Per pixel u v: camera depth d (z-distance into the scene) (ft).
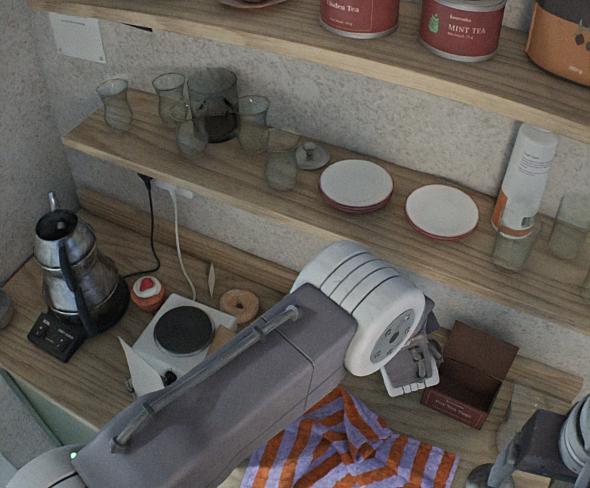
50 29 3.707
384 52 2.101
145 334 3.802
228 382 1.356
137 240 4.645
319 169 3.085
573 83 1.984
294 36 2.191
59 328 3.901
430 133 2.887
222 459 1.303
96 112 3.514
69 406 3.581
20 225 4.412
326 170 2.958
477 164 2.868
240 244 4.279
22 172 4.251
